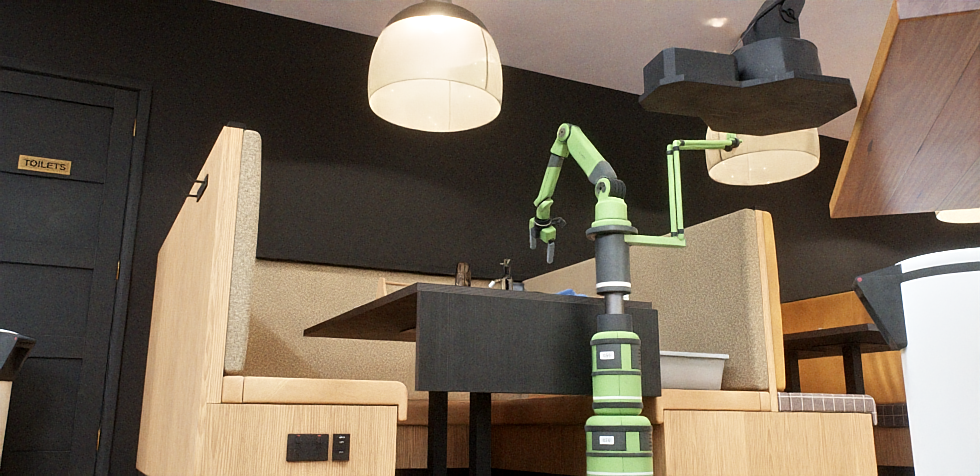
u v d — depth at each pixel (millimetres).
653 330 2847
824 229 6308
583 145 2865
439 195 4872
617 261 2638
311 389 2321
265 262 4219
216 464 2170
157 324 3657
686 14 4644
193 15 4437
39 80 4020
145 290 4026
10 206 3855
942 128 1145
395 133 4830
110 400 3840
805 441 3120
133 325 3967
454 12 3665
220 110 4390
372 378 4334
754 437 3012
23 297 3798
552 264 5124
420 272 4583
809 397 3173
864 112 1108
